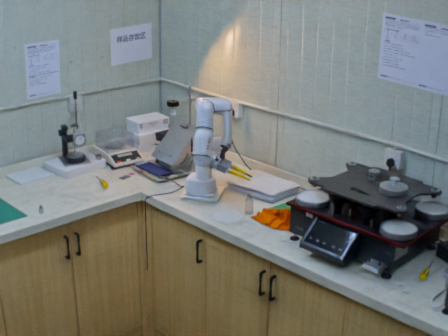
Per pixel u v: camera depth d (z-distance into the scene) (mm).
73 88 3966
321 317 2922
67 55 3878
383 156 3316
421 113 3107
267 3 3615
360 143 3398
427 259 2962
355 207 3022
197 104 3346
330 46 3390
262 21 3671
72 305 3521
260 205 3483
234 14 3806
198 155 3308
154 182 3738
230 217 3335
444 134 3045
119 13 4046
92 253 3529
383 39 3158
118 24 4063
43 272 3342
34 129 3855
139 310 3866
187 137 3836
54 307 3442
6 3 3521
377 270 2733
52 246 3343
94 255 3542
